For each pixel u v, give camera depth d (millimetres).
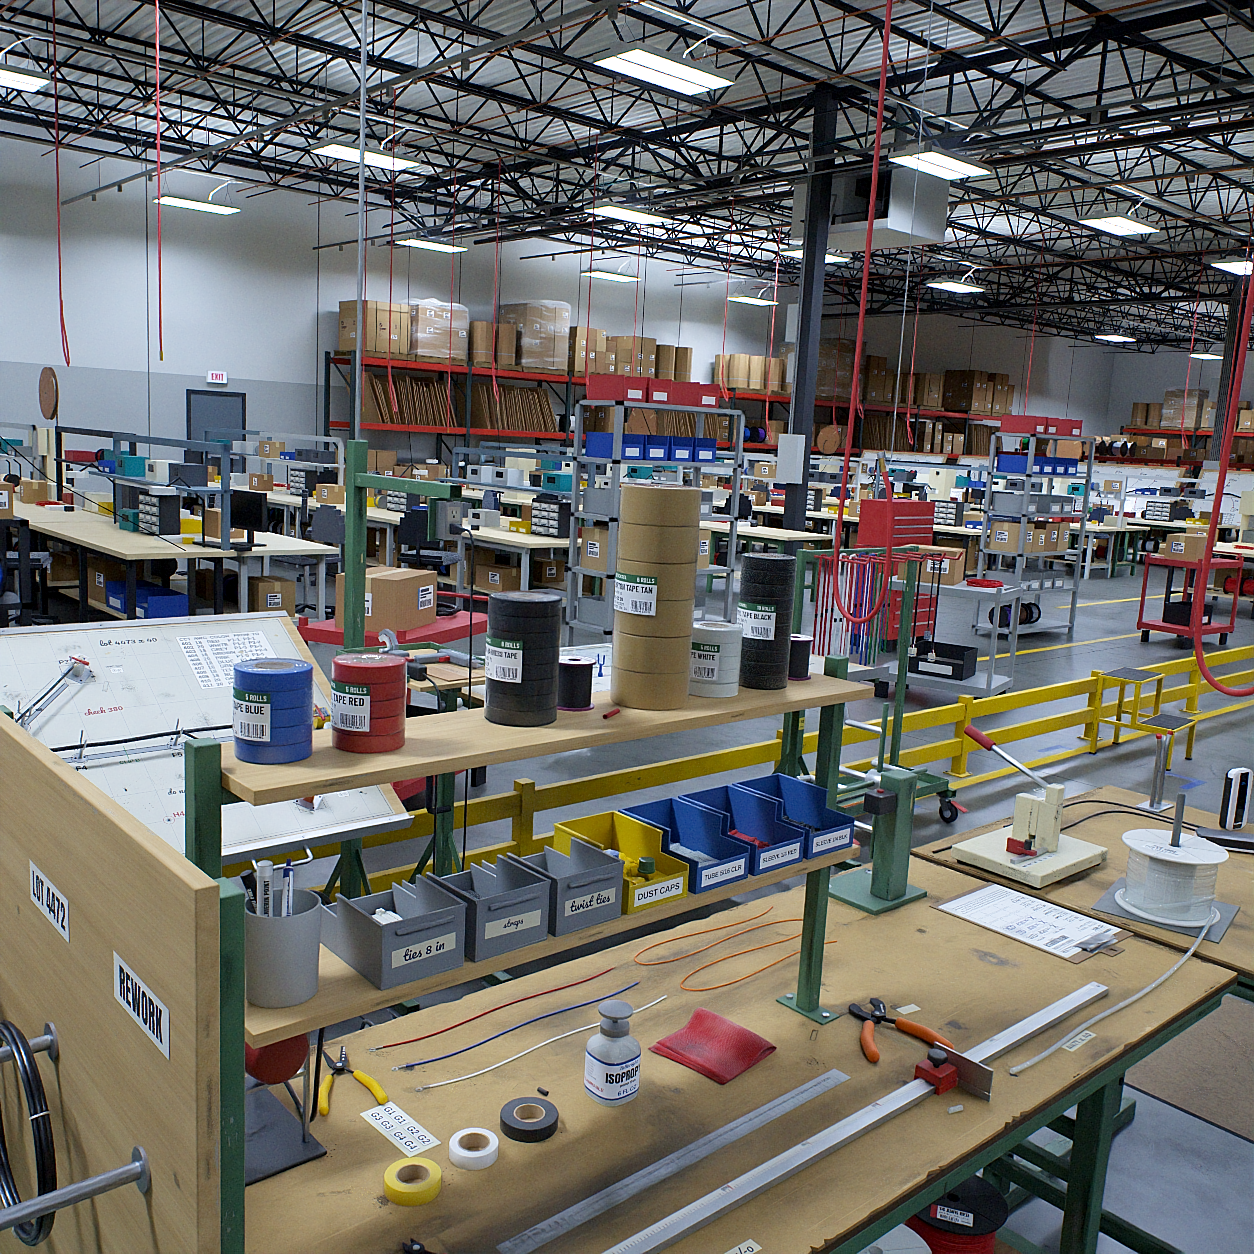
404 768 1213
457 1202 1385
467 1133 1490
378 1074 1648
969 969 2085
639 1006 1885
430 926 1269
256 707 1179
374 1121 1535
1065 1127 2179
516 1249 1309
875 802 2286
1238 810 2956
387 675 1242
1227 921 2362
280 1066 1409
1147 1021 1927
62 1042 1069
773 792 1882
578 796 4639
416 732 1346
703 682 1606
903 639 5784
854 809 5151
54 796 1035
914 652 5489
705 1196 1402
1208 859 2324
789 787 1866
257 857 2834
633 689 1516
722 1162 1489
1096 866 2650
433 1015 1821
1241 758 7237
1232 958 2193
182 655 3273
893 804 2310
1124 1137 3108
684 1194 1422
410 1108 1570
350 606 3658
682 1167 1473
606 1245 1326
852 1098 1652
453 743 1308
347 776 1170
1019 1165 2673
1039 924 2293
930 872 2556
